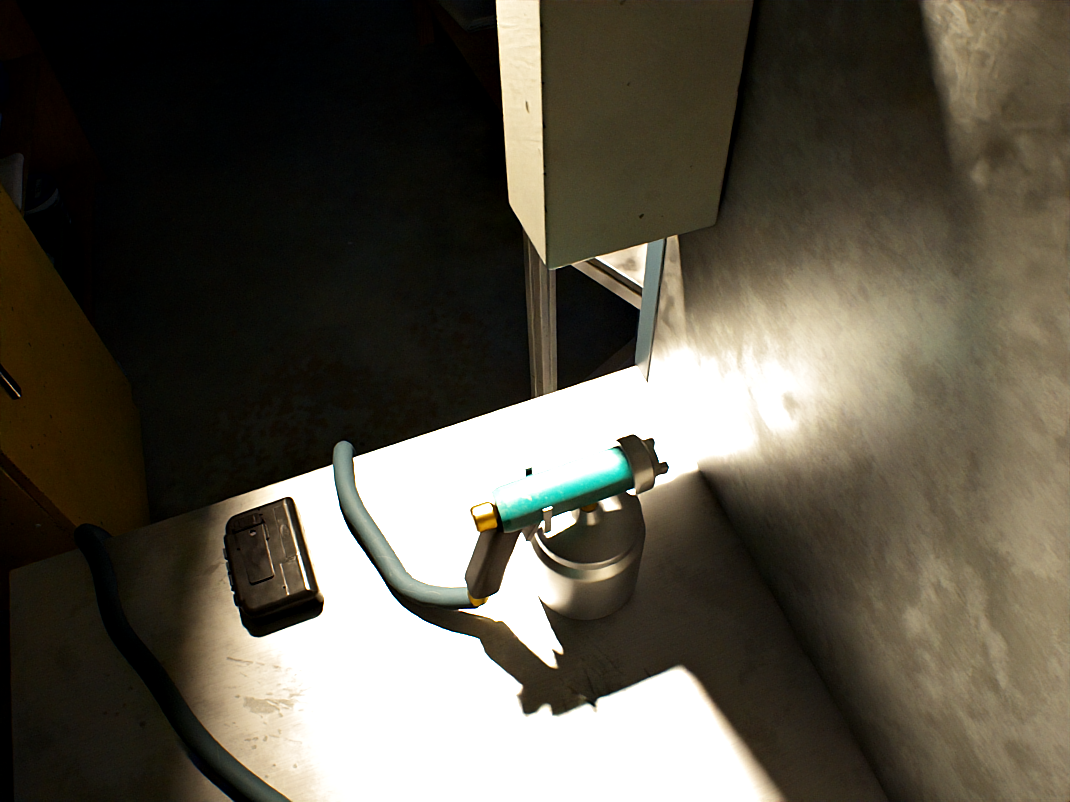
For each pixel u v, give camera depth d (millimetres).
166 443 1919
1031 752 444
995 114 338
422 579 780
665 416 892
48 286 1498
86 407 1529
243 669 724
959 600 478
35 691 706
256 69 2965
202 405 1988
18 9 2059
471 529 812
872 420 516
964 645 484
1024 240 347
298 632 747
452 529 812
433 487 842
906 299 445
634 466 623
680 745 682
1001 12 314
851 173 455
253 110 2787
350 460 841
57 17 3356
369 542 779
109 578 744
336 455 843
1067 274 329
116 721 691
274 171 2558
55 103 2303
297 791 659
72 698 703
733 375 700
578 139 514
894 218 432
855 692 651
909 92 385
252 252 2324
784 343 597
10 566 1303
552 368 1610
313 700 708
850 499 573
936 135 378
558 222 565
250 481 1853
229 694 710
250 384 2026
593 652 735
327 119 2731
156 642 739
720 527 810
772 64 491
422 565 789
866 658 616
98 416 1586
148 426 1951
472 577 688
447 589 736
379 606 763
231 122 2746
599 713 700
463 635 746
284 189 2499
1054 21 292
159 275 2278
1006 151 339
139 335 2136
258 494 838
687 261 715
